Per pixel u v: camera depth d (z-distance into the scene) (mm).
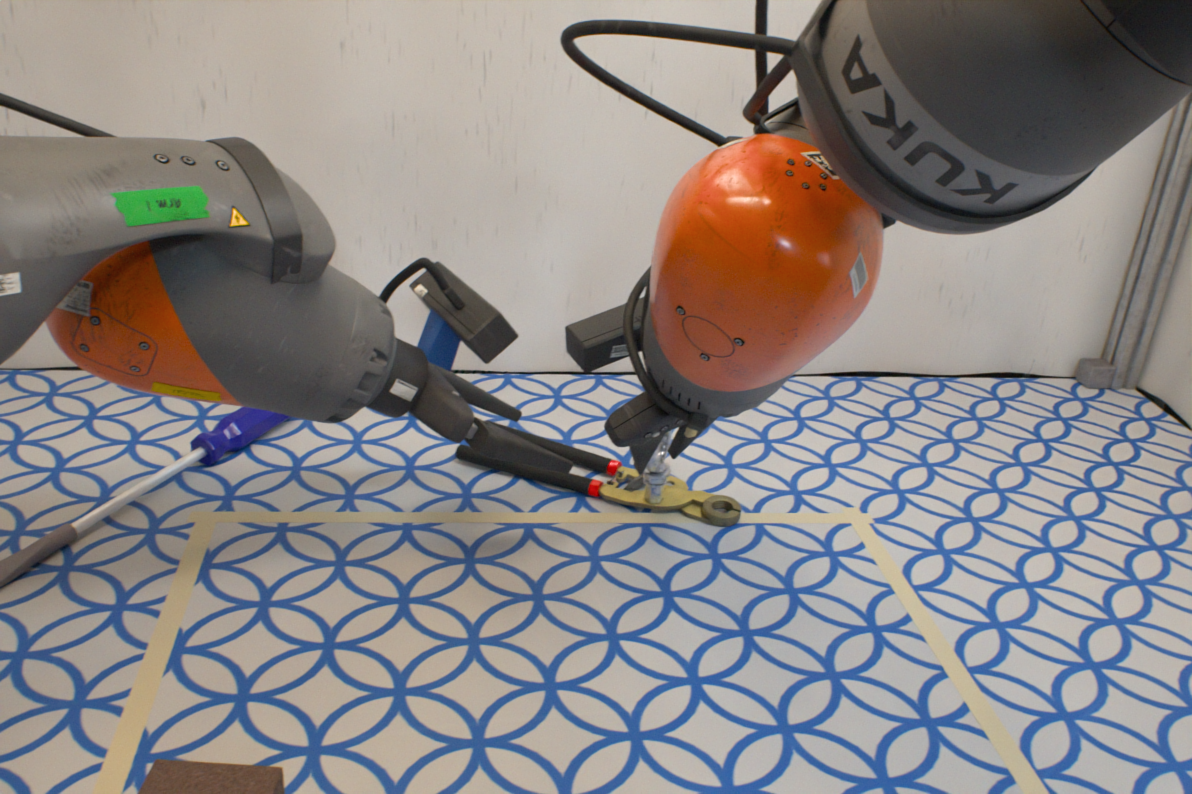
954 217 452
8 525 821
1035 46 386
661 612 782
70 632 715
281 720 656
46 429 959
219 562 798
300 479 913
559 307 1121
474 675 705
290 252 631
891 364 1214
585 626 760
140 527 831
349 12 967
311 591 774
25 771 606
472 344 721
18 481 878
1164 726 709
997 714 708
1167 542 923
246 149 640
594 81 1026
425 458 961
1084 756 678
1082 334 1221
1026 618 807
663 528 885
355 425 1008
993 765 665
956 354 1212
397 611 760
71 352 637
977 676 742
